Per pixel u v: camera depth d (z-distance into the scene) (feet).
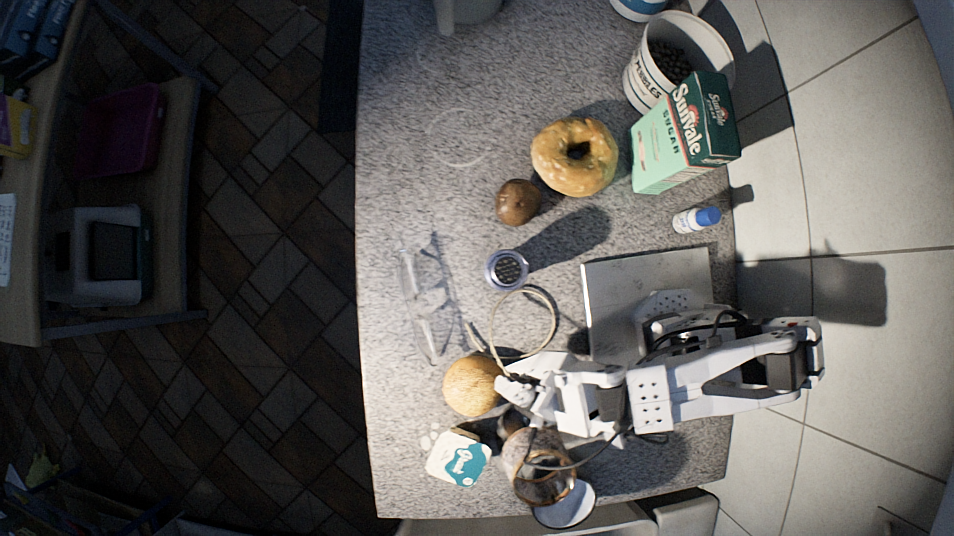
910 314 0.658
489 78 1.582
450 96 1.579
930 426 0.532
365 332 1.544
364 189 1.565
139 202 3.849
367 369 1.538
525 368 1.258
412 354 1.541
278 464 4.286
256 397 4.318
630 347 1.505
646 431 0.826
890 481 0.624
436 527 1.633
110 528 3.372
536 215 1.560
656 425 0.813
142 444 4.282
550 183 1.448
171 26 4.517
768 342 0.711
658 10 1.483
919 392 0.594
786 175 1.192
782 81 1.118
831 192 0.970
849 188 0.886
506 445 1.221
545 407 1.047
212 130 4.443
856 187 0.855
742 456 1.420
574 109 1.577
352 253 4.382
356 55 4.456
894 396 0.684
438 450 1.356
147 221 3.699
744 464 1.394
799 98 1.049
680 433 1.525
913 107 0.581
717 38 1.255
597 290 1.513
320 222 4.395
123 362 4.328
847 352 0.903
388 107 1.578
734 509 1.396
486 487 1.519
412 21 1.594
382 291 1.550
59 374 4.313
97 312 3.798
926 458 0.518
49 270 2.653
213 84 4.299
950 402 0.482
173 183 3.855
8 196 1.833
